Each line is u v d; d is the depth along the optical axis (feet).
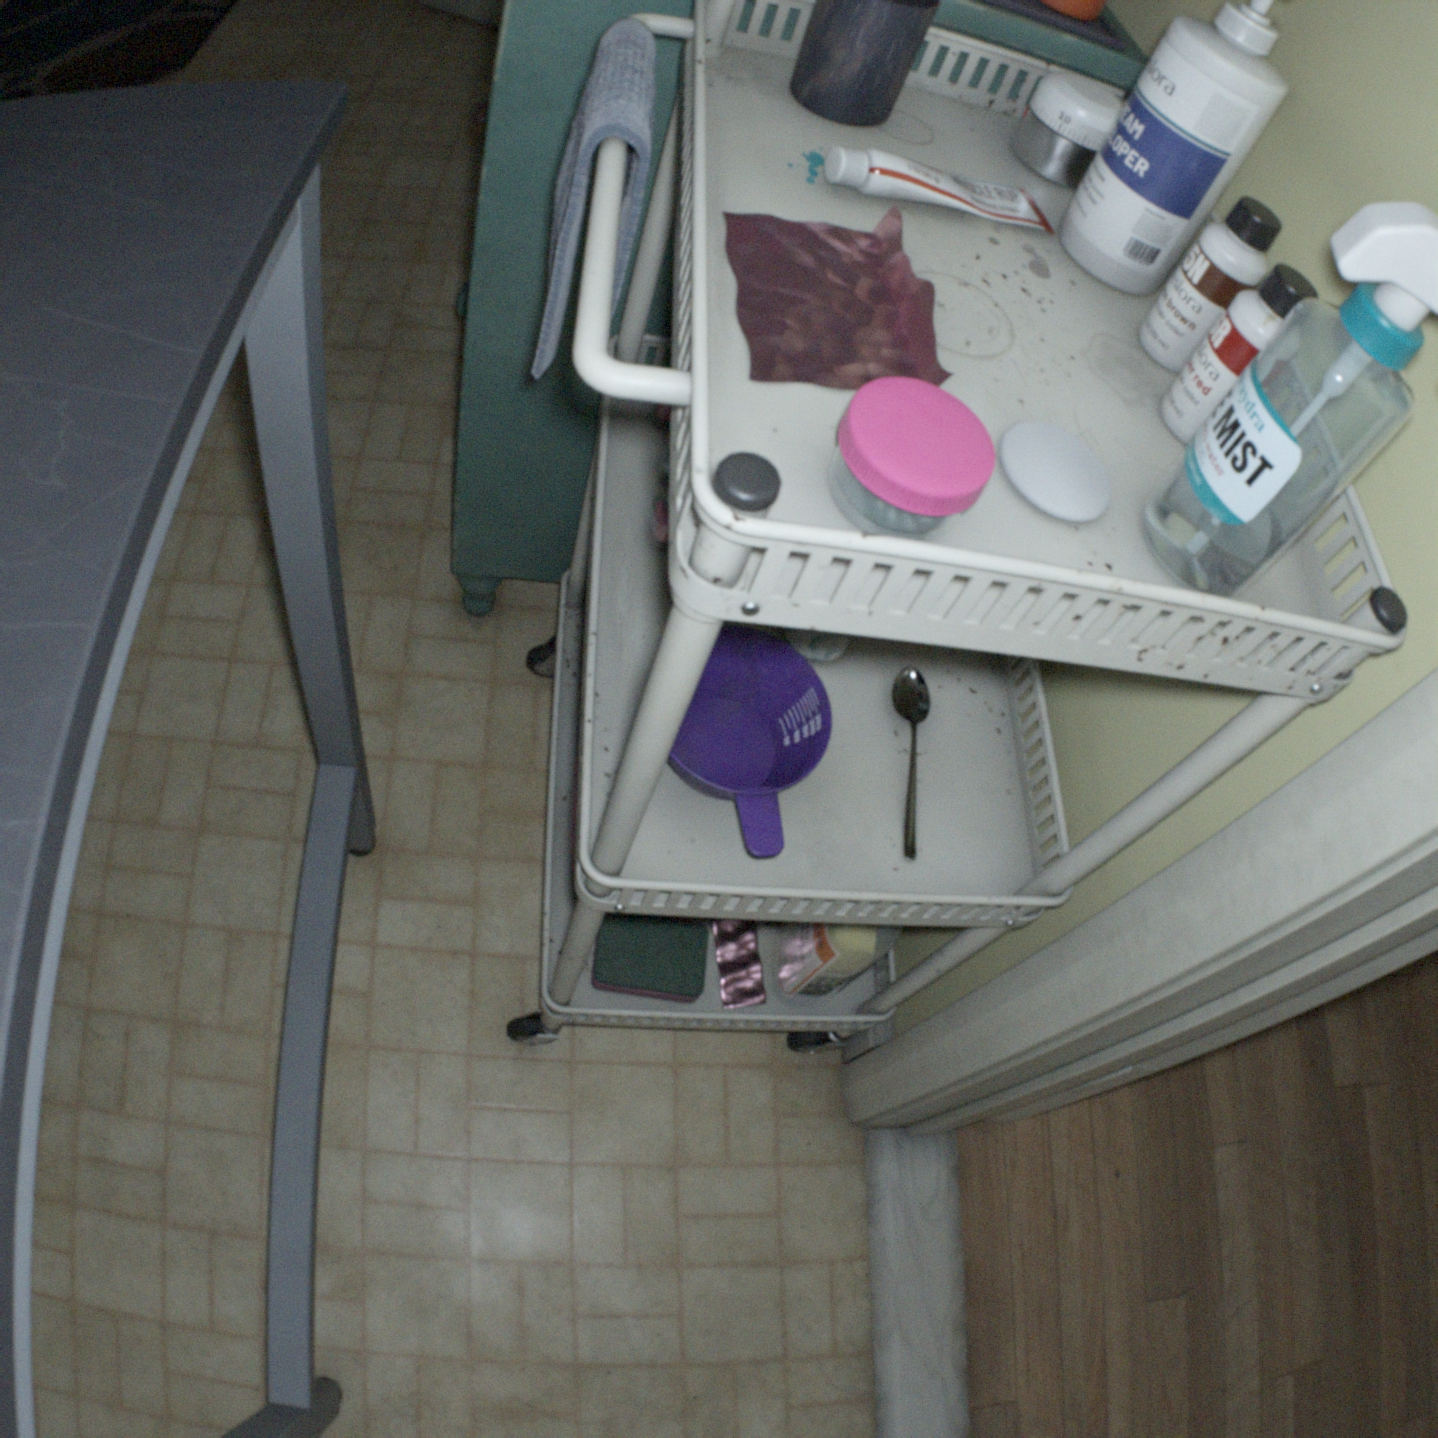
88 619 0.794
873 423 1.207
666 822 2.171
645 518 2.499
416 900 3.424
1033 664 2.393
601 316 1.160
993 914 2.190
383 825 3.507
